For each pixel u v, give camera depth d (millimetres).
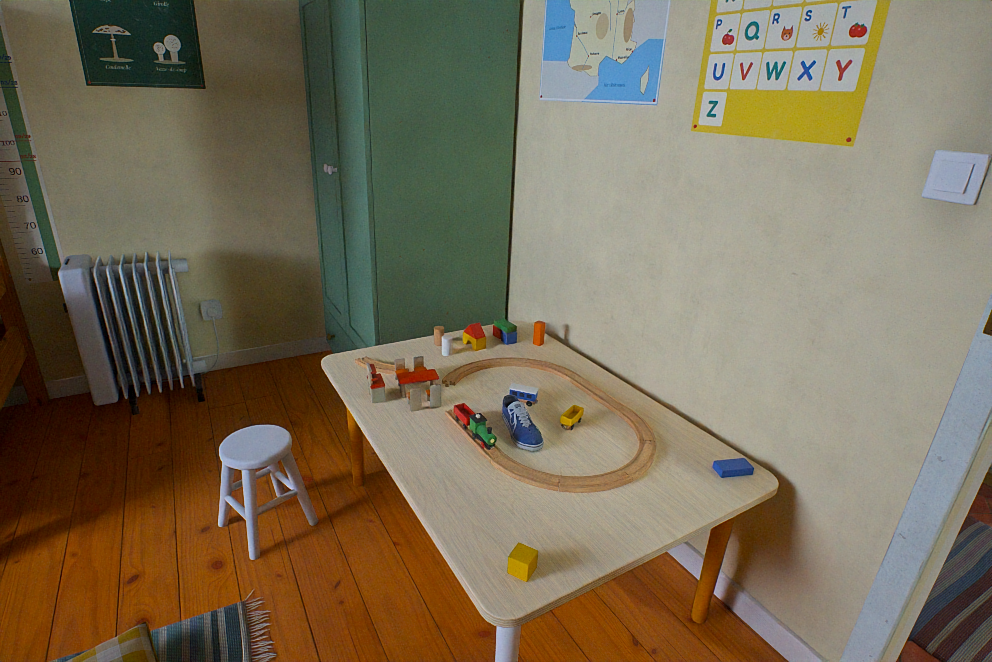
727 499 1163
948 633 1391
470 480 1188
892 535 1071
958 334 924
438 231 1979
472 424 1308
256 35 2195
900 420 1027
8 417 2132
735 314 1313
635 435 1377
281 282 2595
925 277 953
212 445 2029
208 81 2170
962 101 866
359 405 1455
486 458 1259
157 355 2288
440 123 1841
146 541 1583
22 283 2097
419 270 1996
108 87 2020
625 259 1613
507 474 1210
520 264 2126
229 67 2189
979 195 867
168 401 2299
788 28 1089
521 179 2025
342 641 1322
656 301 1532
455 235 2018
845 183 1045
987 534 1736
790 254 1167
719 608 1454
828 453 1163
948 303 929
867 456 1091
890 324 1016
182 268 2163
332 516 1717
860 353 1072
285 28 2237
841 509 1156
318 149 2324
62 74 1940
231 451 1516
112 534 1600
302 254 2598
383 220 1862
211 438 2070
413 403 1432
